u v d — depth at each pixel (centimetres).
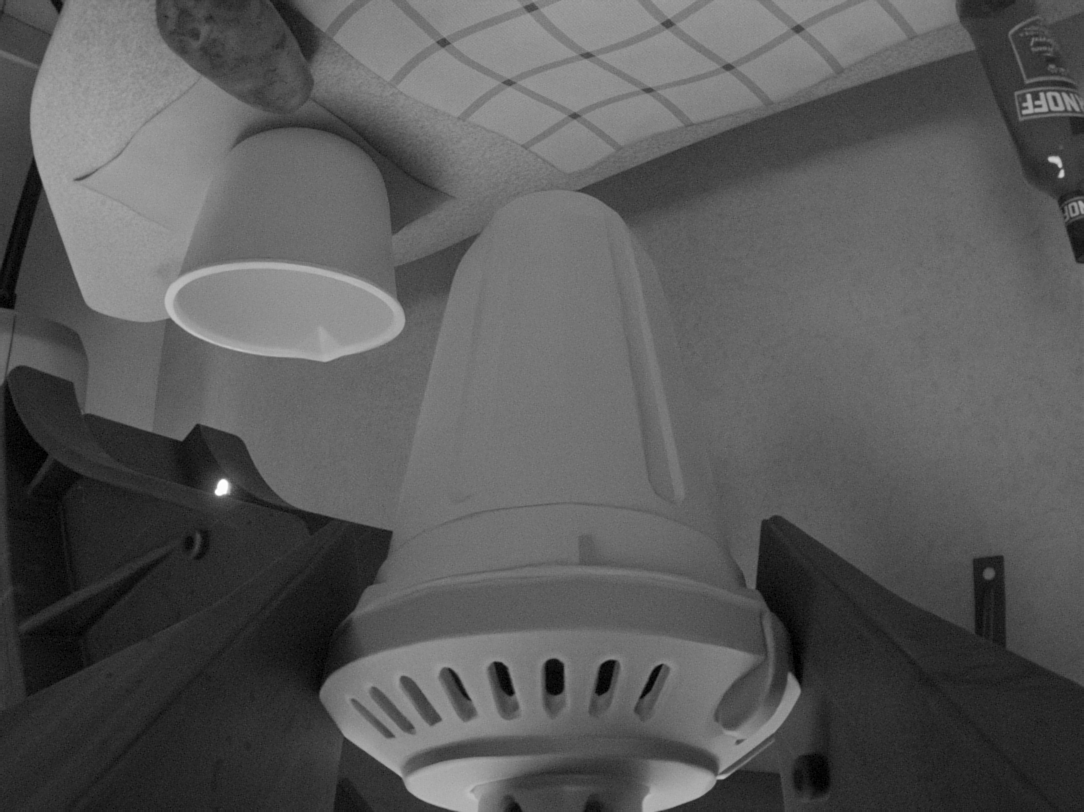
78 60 29.9
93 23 27.6
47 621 11.5
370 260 37.7
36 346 79.6
